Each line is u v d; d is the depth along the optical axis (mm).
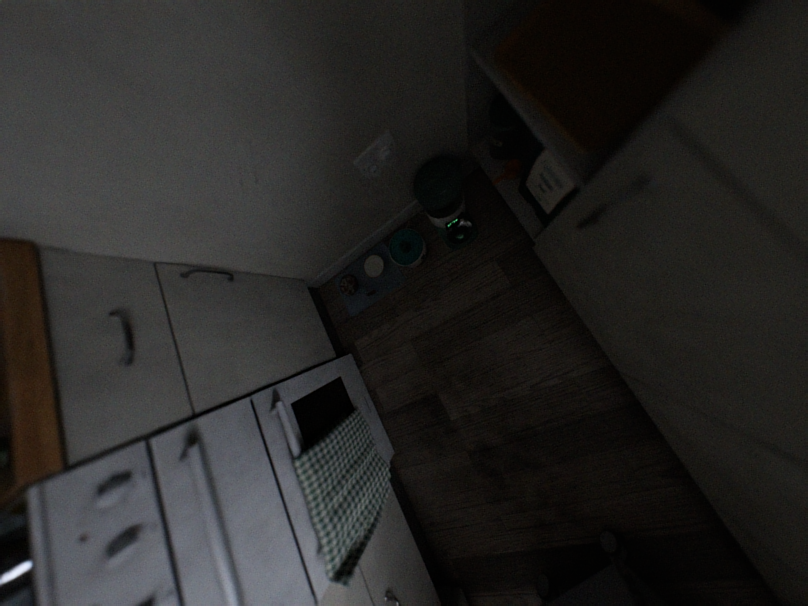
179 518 406
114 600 323
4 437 341
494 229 908
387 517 812
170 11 280
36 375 358
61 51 269
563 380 808
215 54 329
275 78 384
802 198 160
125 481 373
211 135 413
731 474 414
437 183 686
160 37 293
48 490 323
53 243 448
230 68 348
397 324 1071
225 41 322
